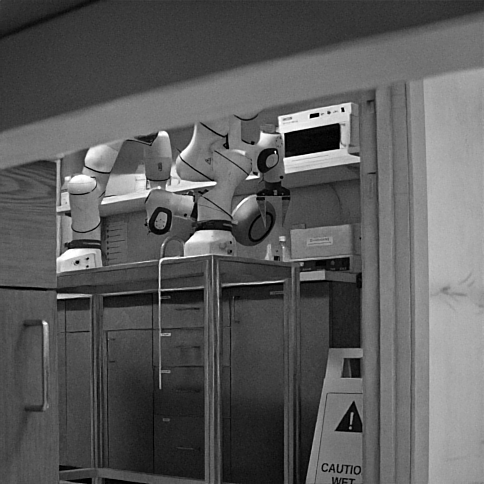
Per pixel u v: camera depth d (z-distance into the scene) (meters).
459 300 2.324
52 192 1.090
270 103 0.349
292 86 0.326
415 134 2.137
